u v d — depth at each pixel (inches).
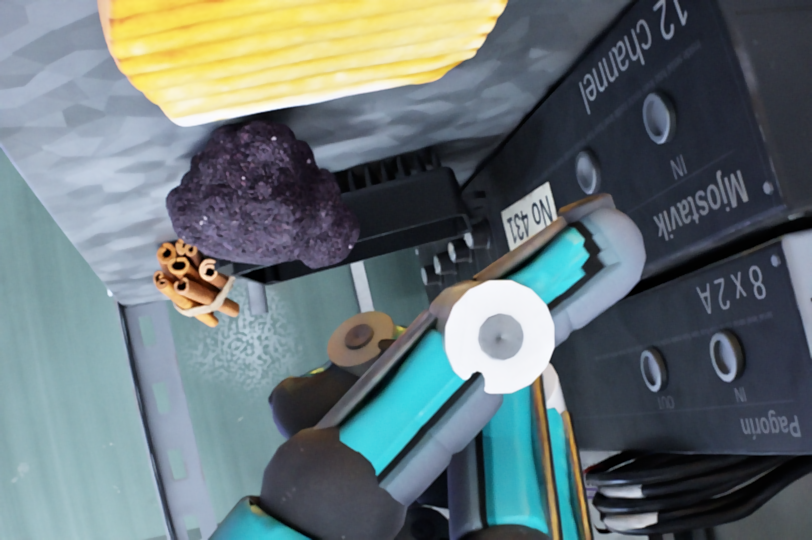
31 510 38.98
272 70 9.33
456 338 3.50
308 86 9.99
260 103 10.19
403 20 8.83
